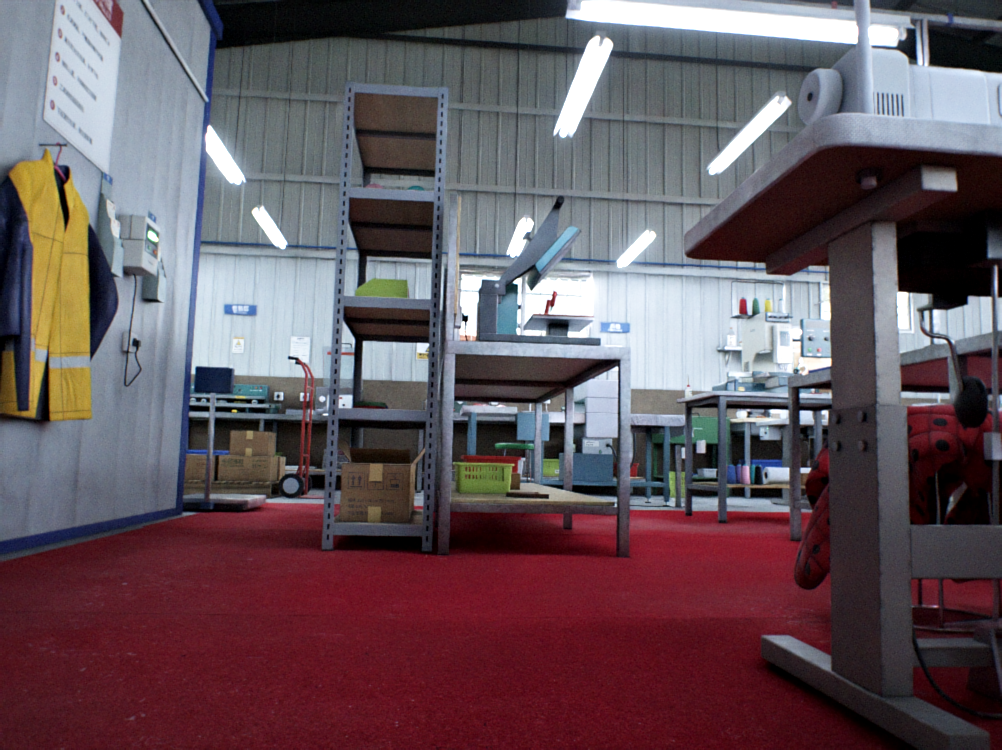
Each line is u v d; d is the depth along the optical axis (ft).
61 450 9.504
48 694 3.564
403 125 11.305
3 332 7.419
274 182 29.668
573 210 30.641
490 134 30.692
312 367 29.026
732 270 31.061
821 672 3.797
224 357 28.800
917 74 4.096
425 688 3.861
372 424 12.528
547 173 30.747
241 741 3.067
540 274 9.938
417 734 3.208
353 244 29.708
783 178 3.388
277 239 26.387
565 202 30.692
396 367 29.372
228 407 27.167
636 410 29.613
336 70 30.369
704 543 11.398
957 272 3.965
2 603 5.617
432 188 30.236
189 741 3.046
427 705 3.593
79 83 9.568
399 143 11.960
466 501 9.525
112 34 10.467
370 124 11.295
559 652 4.665
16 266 7.592
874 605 3.399
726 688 3.976
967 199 3.576
